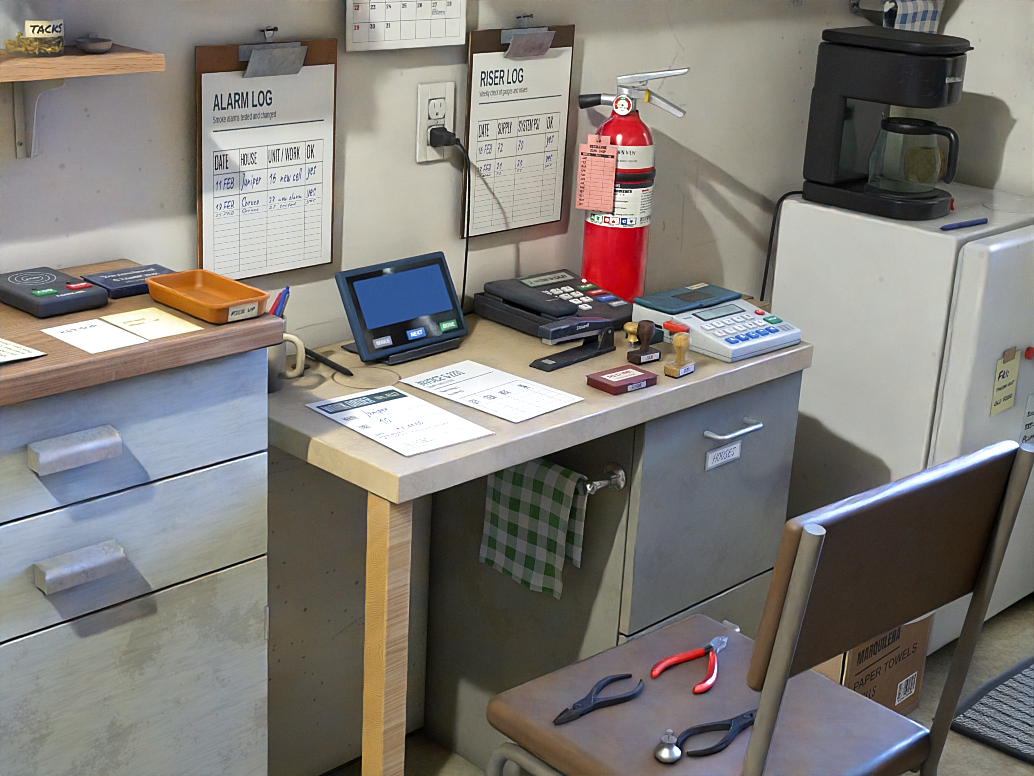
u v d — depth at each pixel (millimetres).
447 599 2549
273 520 2296
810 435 3015
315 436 1928
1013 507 1754
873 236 2828
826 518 1523
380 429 1957
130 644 1772
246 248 2108
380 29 2169
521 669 2455
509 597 2441
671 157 2745
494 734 2534
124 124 1942
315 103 2124
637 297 2409
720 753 1829
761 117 2907
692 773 1786
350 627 2474
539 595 2391
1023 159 3112
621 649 2055
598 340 2369
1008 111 3114
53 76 1728
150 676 1806
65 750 1746
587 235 2545
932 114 3232
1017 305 2809
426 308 2274
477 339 2342
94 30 1878
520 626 2436
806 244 2933
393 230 2315
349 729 2536
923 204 2811
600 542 2275
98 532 1700
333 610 2436
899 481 1615
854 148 2911
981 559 1796
